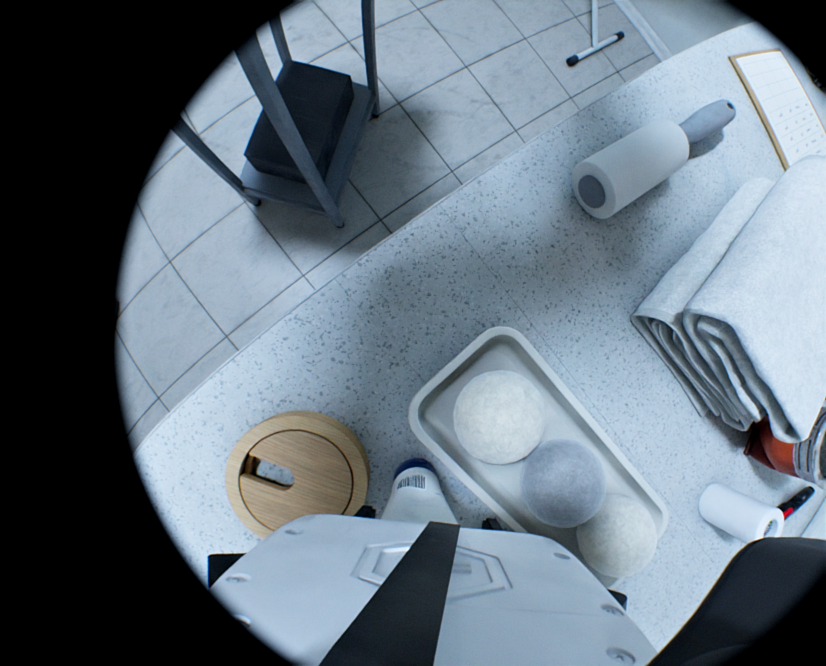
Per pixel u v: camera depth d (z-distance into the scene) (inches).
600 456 12.38
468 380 11.02
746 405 10.80
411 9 43.85
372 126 42.83
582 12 52.11
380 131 43.15
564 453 9.84
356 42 41.80
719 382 11.79
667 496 13.59
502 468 11.38
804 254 9.87
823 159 10.86
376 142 43.04
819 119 17.11
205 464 8.82
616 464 12.01
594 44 50.73
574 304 12.26
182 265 36.32
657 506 12.10
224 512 8.95
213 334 37.60
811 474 11.36
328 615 2.10
